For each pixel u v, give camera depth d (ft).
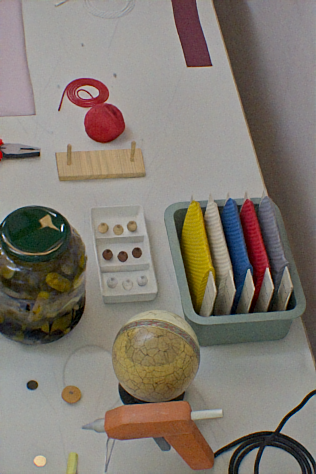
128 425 5.581
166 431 5.608
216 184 7.137
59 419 6.012
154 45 7.899
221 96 7.634
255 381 6.253
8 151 7.100
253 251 6.352
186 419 5.548
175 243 6.465
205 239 6.284
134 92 7.594
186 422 5.554
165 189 7.078
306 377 6.295
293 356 6.375
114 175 7.083
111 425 5.609
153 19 8.069
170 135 7.371
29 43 7.813
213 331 6.263
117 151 7.191
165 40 7.941
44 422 5.994
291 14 7.854
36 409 6.039
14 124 7.325
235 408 6.137
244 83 9.200
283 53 8.094
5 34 7.841
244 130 7.452
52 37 7.869
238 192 7.109
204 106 7.562
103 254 6.651
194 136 7.383
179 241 6.802
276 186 8.471
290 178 8.109
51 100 7.486
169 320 5.816
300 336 6.464
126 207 6.865
